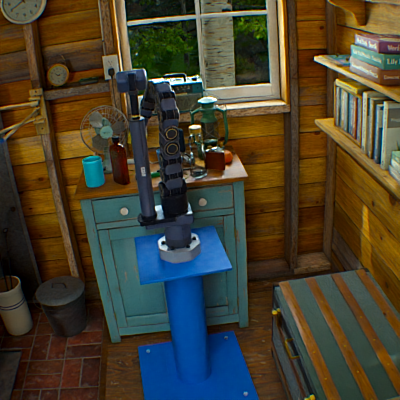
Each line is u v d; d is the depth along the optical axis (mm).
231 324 2472
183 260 1788
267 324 2443
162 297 2309
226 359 2218
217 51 3589
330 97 2467
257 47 9045
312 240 2908
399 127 1506
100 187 2070
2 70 2281
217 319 2396
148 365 2219
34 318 2612
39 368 2232
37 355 2323
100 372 2199
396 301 1927
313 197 2779
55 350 2356
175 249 1787
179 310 1895
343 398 1417
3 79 2302
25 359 2295
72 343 2405
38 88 2188
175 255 1774
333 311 1830
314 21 2335
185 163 2162
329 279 2029
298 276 2808
